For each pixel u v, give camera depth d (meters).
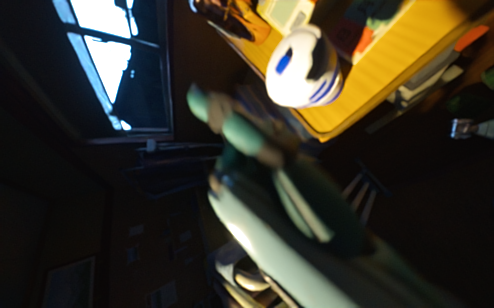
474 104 0.355
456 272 0.435
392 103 0.523
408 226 0.567
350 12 0.145
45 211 1.116
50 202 1.179
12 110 0.548
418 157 0.523
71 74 0.599
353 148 0.744
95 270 1.068
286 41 0.130
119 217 1.415
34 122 0.640
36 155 0.798
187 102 1.056
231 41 0.461
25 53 0.455
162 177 1.209
